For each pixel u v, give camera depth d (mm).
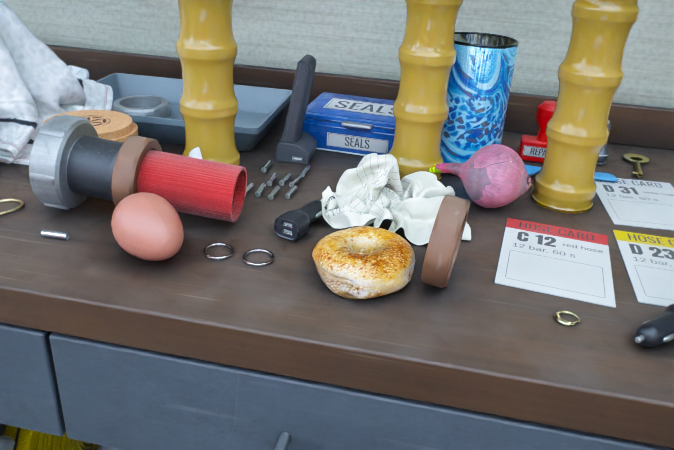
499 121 796
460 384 483
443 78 736
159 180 631
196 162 641
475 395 484
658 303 569
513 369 478
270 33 1039
